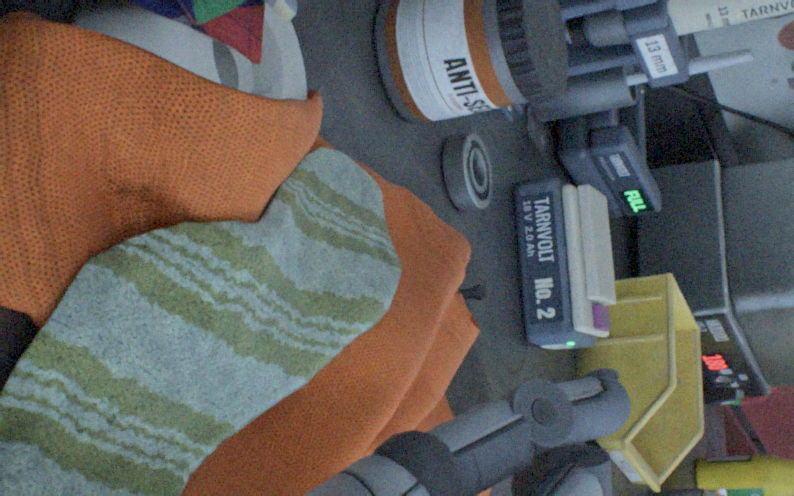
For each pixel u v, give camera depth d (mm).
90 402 305
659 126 1089
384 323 435
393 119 558
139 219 337
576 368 810
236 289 339
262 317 356
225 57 362
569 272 701
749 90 1006
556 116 793
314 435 396
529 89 531
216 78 327
